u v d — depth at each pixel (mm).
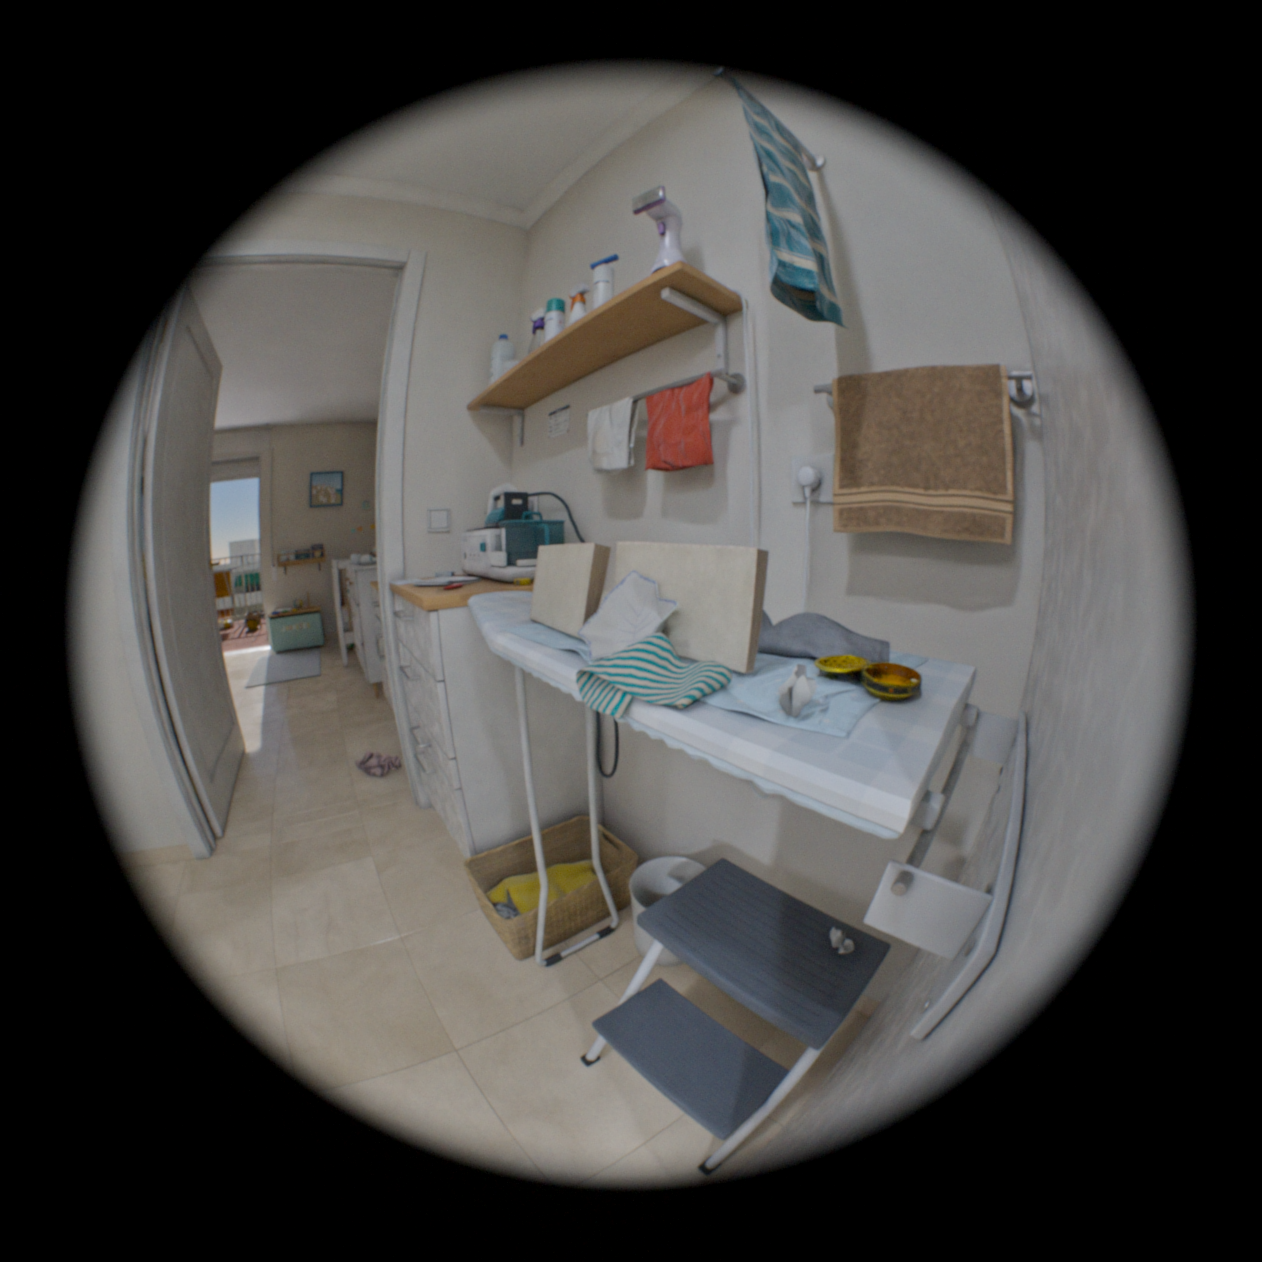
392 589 1223
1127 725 65
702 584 385
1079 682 137
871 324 514
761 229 602
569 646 466
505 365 1203
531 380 1112
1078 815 86
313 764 1659
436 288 1155
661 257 656
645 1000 567
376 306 1750
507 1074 520
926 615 549
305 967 648
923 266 409
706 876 629
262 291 1193
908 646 577
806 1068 343
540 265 1240
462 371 1314
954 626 515
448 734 955
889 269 454
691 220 719
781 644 417
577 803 1248
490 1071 520
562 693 1154
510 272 1314
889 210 405
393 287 1606
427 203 990
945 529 453
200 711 1116
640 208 610
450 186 959
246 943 632
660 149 711
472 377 1345
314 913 840
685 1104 353
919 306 442
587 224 1002
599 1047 570
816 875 734
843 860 685
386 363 1155
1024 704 386
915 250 407
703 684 310
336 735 1988
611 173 872
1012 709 447
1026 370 318
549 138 789
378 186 827
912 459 475
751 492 727
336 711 2299
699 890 596
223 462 3054
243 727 1884
